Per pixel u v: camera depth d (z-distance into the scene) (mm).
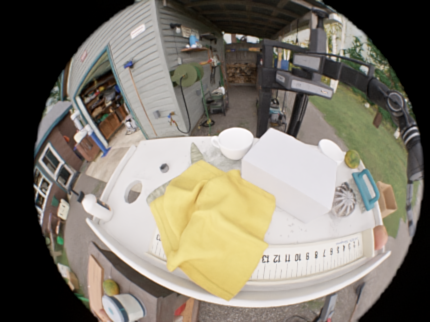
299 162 217
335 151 303
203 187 278
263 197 275
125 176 372
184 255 173
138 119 1586
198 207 264
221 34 2144
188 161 383
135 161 417
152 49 662
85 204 170
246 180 281
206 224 228
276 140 259
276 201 256
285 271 174
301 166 211
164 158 404
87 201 178
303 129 1927
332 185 178
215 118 2276
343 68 144
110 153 2134
